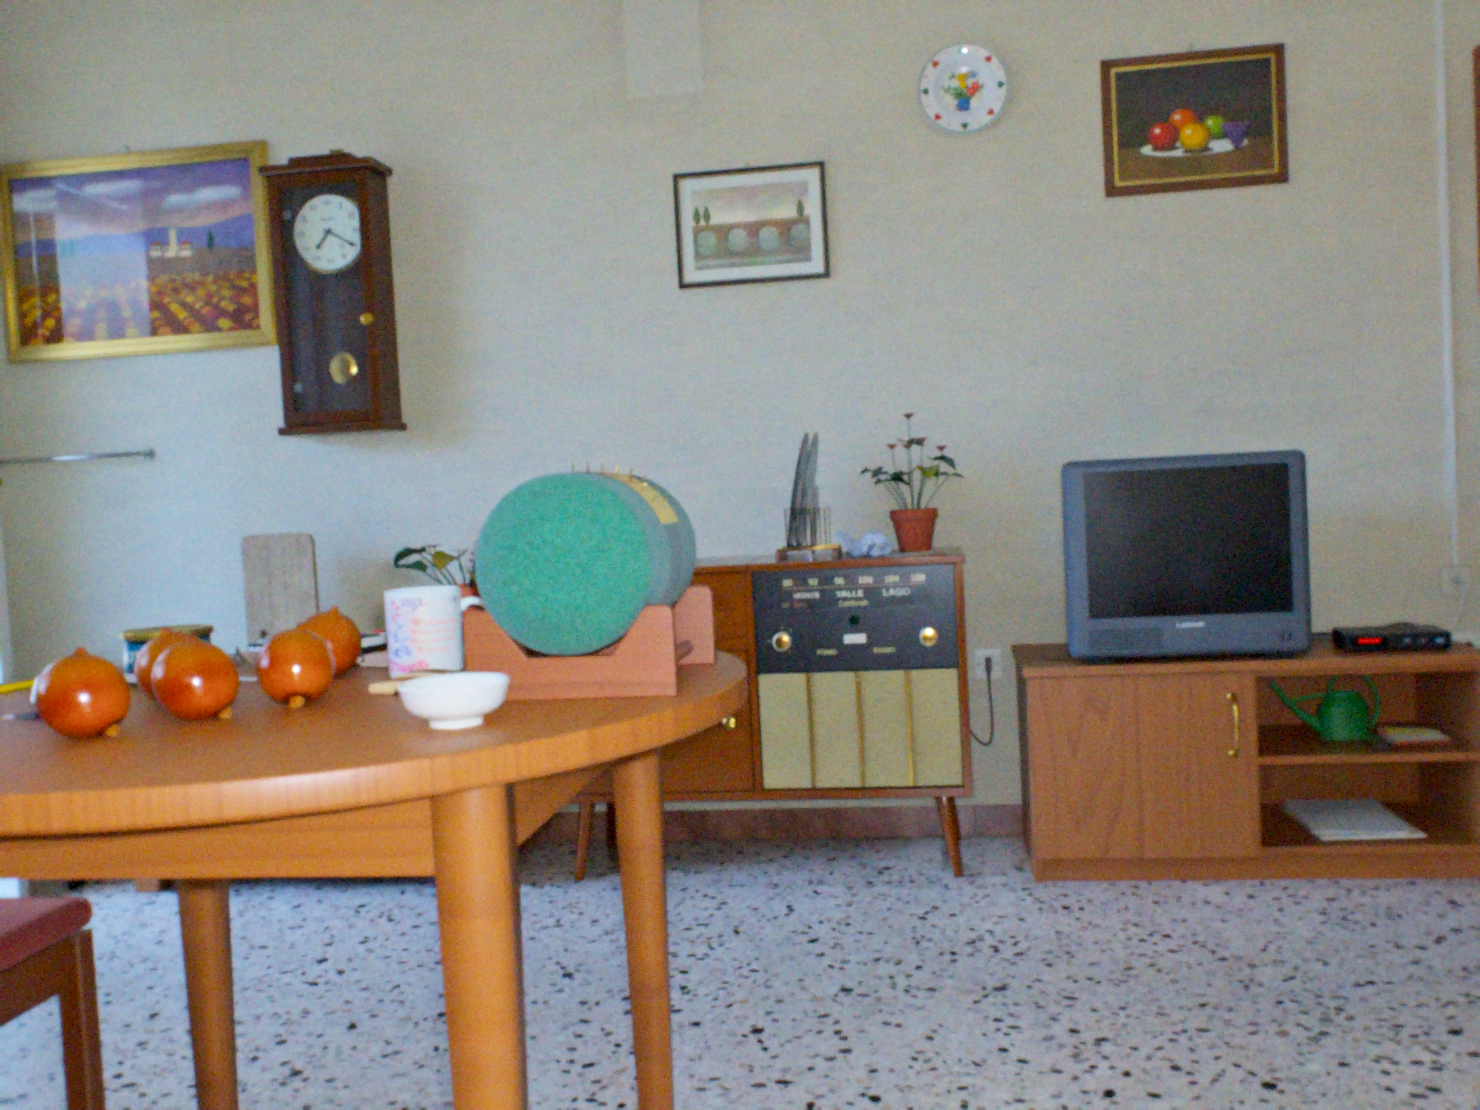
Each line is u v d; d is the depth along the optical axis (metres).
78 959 1.670
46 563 3.899
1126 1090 2.049
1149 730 3.032
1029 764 3.111
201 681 1.228
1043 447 3.474
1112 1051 2.189
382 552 3.749
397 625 1.463
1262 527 2.971
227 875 1.115
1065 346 3.453
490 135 3.644
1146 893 2.991
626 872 1.662
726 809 3.639
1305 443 3.381
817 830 3.601
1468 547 3.337
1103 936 2.730
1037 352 3.464
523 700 1.266
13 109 3.842
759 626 3.193
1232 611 2.990
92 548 3.876
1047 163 3.437
